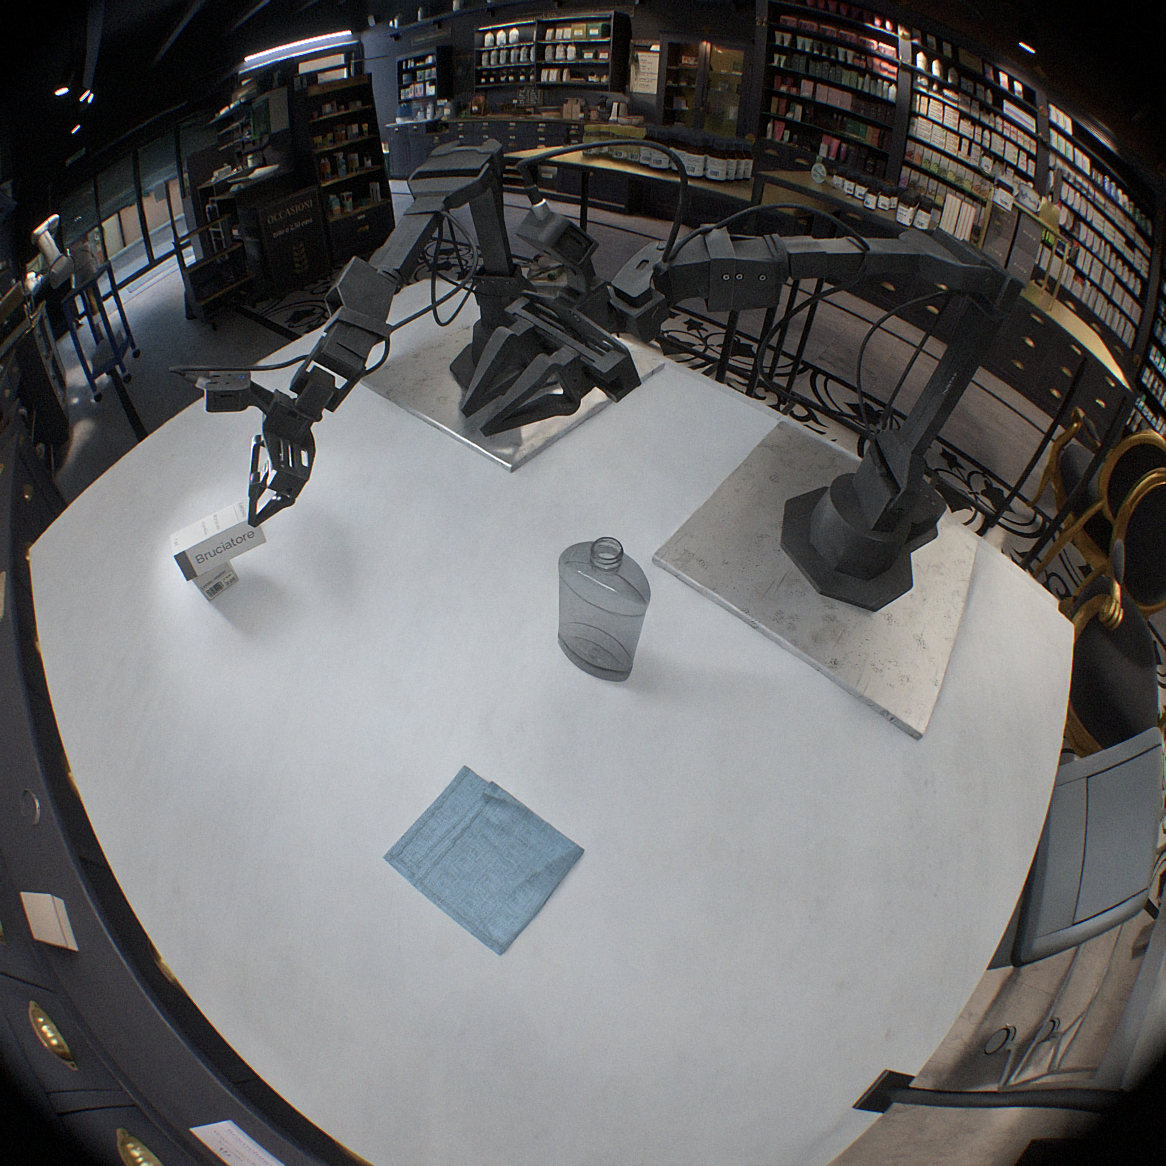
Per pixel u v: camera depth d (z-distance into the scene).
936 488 1.915
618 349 0.361
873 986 0.354
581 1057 0.333
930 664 0.570
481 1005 0.364
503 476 0.760
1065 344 2.109
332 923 0.399
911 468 0.518
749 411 0.883
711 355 2.403
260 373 0.959
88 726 0.479
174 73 2.030
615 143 0.266
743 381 2.273
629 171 1.369
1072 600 1.189
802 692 0.566
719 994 0.371
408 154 4.944
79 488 1.833
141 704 0.513
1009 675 0.571
